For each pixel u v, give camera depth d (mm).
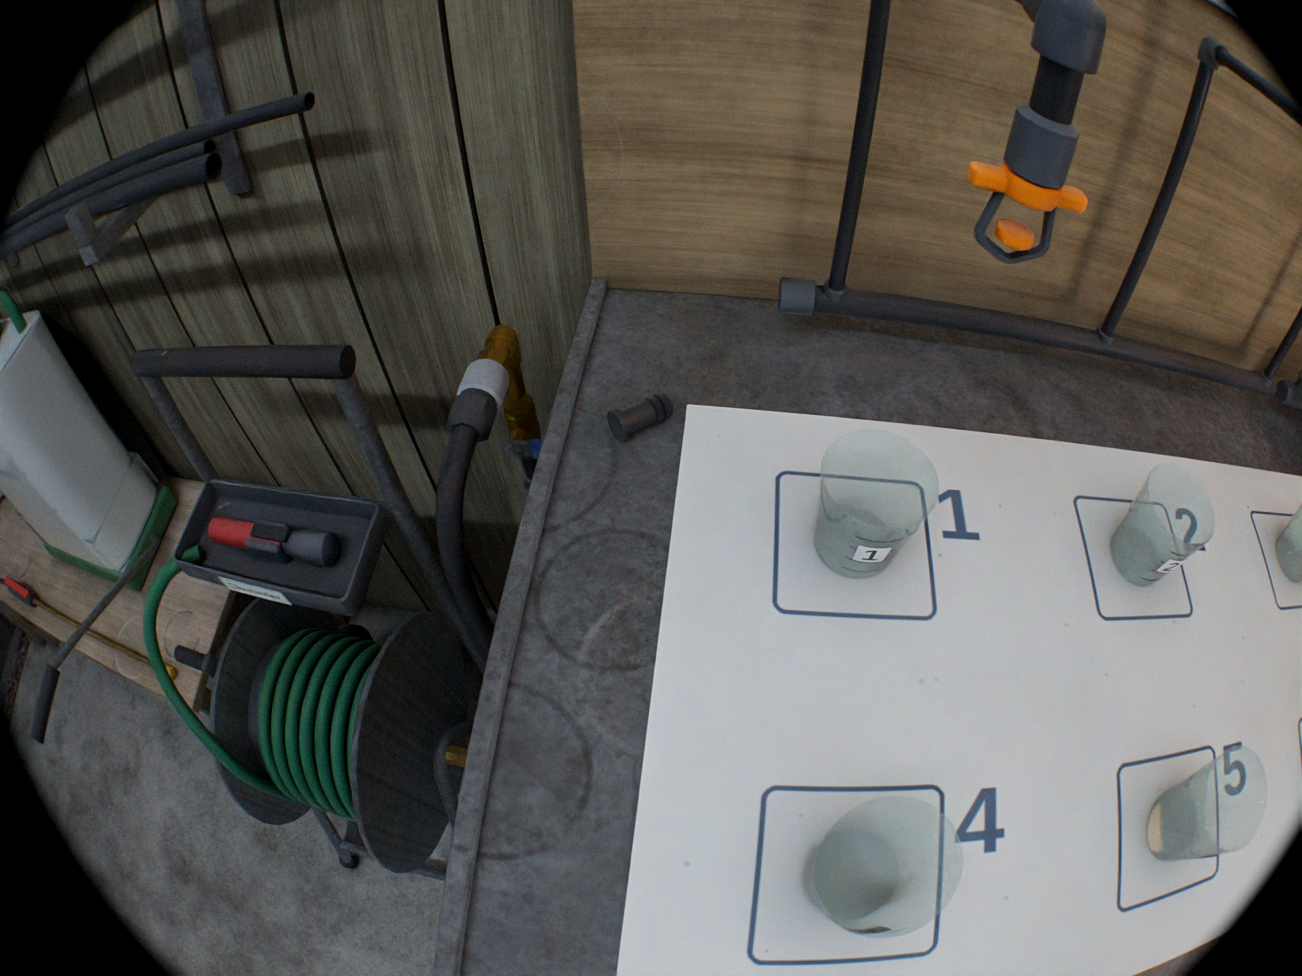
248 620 657
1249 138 305
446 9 364
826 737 324
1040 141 126
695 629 363
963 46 337
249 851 876
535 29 382
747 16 348
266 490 598
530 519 396
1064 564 383
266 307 612
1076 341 460
